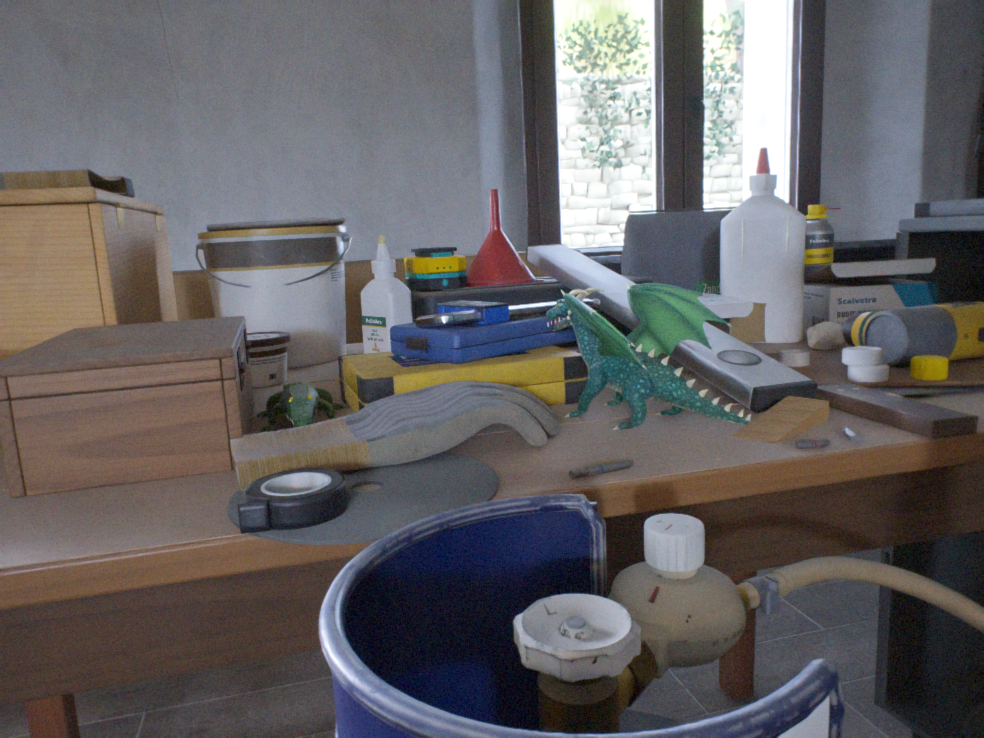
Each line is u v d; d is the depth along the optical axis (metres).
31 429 0.524
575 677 0.278
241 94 2.044
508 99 2.404
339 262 1.048
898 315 0.761
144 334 0.656
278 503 0.434
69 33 1.917
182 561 0.433
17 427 0.521
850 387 0.675
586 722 0.291
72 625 0.476
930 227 1.086
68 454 0.533
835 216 2.828
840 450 0.543
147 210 0.987
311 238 0.992
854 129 2.740
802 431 0.595
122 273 0.795
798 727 0.222
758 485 0.526
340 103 2.111
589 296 0.968
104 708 1.468
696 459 0.539
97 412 0.533
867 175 2.740
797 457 0.534
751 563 0.602
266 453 0.538
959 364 0.781
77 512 0.493
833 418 0.629
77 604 0.475
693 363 0.744
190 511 0.484
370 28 2.097
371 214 2.179
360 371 0.695
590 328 0.633
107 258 0.741
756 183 0.998
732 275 1.016
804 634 1.605
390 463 0.544
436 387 0.627
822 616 1.673
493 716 0.404
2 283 0.721
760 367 0.700
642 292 0.686
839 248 2.572
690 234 1.233
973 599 1.320
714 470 0.516
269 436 0.566
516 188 2.492
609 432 0.620
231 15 2.005
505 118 2.392
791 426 0.587
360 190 2.160
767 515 0.598
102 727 1.410
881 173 2.713
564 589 0.399
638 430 0.622
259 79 2.049
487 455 0.573
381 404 0.602
